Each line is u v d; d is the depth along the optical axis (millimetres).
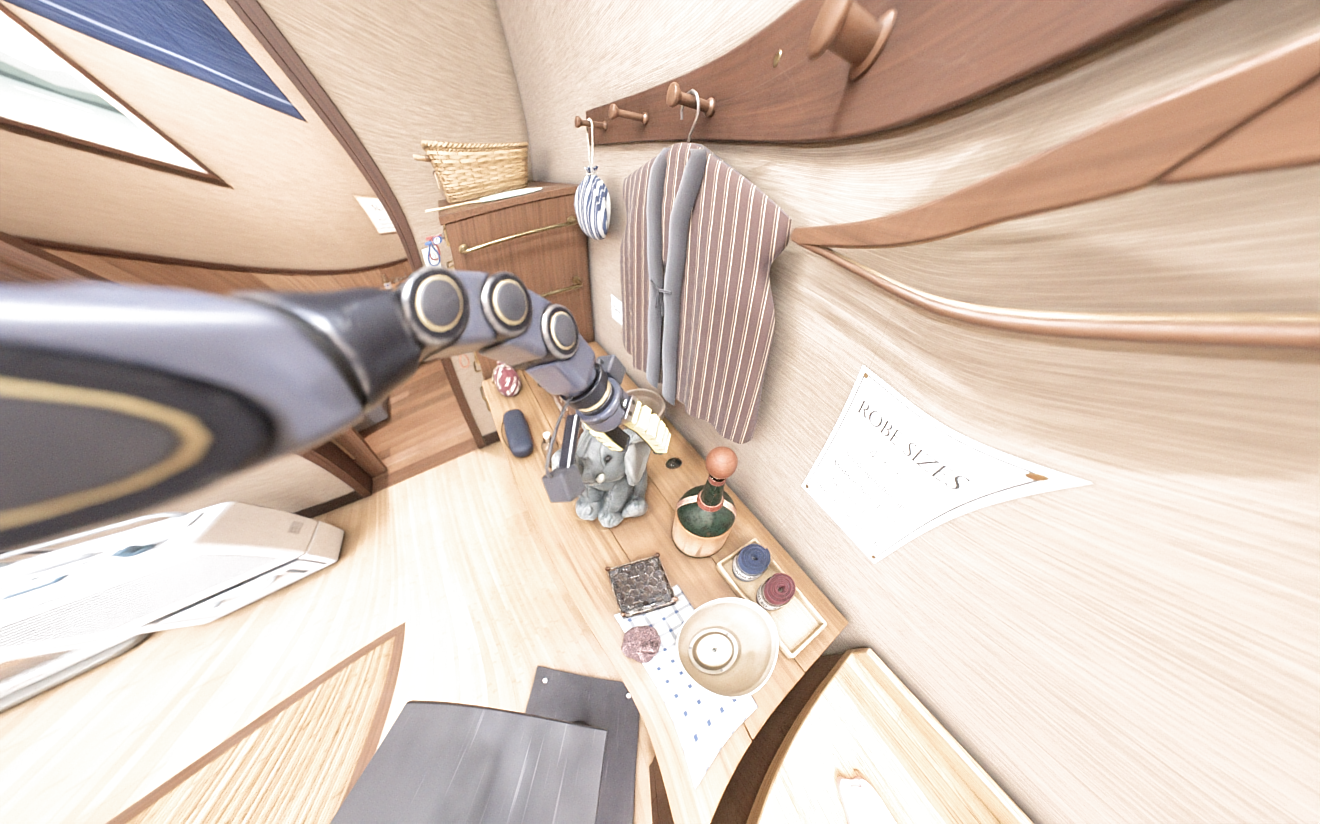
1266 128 150
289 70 814
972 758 410
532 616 1257
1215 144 154
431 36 863
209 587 1143
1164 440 215
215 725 1062
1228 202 188
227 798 971
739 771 482
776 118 299
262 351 89
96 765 1068
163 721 1094
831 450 454
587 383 280
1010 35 202
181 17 748
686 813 354
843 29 212
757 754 476
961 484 285
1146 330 169
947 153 228
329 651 1124
